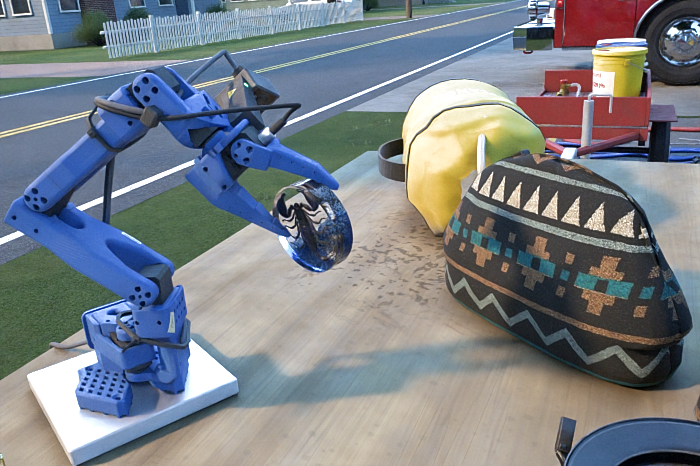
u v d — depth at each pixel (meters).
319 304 0.816
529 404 0.595
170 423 0.601
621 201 0.592
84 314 0.633
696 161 4.413
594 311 0.597
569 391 0.610
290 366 0.682
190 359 0.673
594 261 0.599
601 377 0.614
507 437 0.554
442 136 0.934
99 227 0.573
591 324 0.600
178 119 0.491
